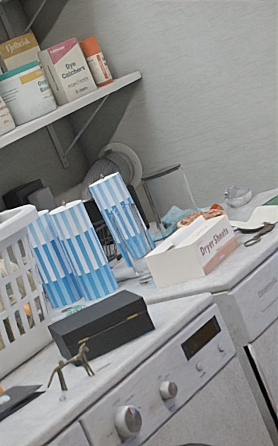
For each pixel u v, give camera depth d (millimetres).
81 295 2602
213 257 2386
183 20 3120
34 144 3305
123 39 3241
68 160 3403
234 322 2267
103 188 2652
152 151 3328
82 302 2554
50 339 2311
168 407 2042
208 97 3167
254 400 2252
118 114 3343
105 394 1938
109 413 1923
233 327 2272
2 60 3143
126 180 3355
